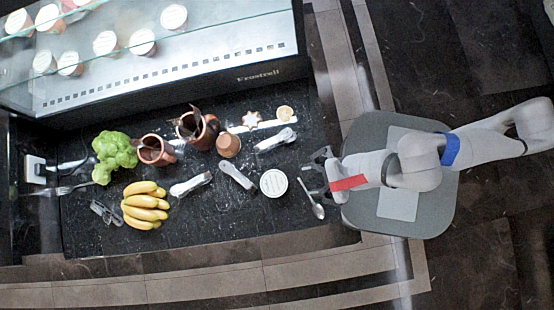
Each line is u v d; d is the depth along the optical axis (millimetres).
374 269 1577
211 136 1028
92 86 977
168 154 1010
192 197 1061
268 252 1649
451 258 1540
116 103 1006
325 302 1576
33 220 969
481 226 1547
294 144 1054
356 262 1593
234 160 1066
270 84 1096
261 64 936
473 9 1746
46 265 1769
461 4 1759
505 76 1660
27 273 1774
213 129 1052
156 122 1119
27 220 943
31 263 1782
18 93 979
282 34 933
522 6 1715
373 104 1717
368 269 1581
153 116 1124
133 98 996
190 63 949
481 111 1645
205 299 1641
